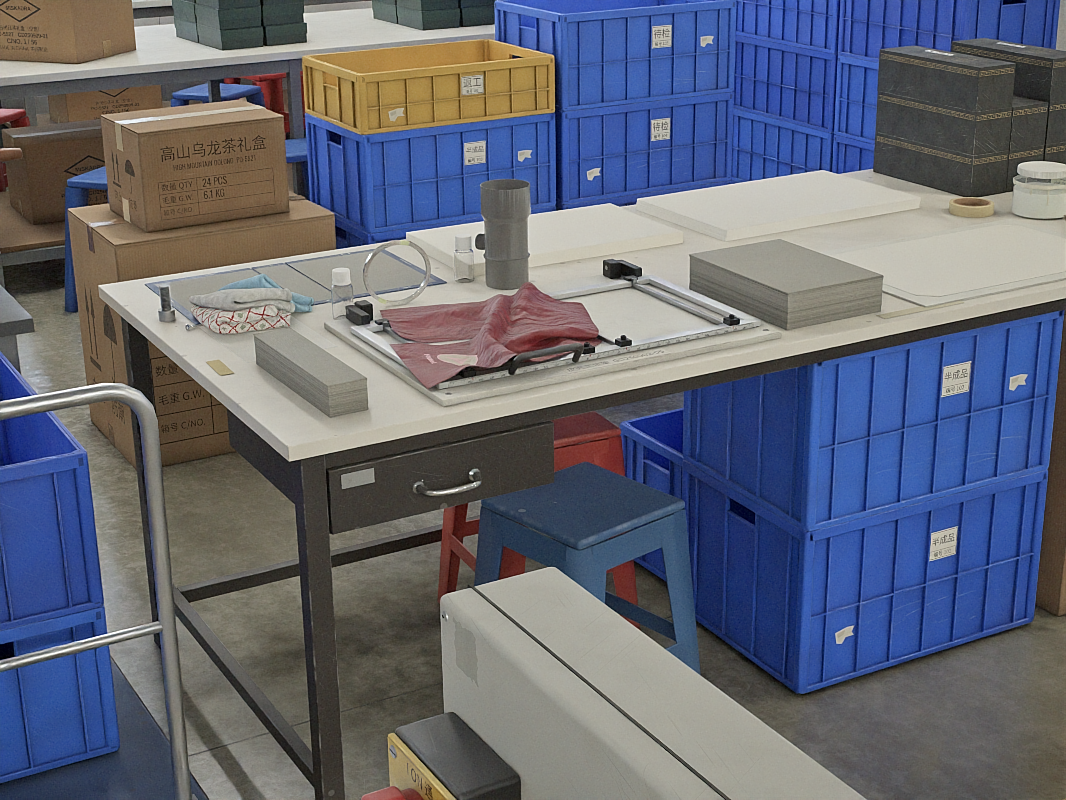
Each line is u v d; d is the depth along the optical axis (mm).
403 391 2689
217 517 4146
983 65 3800
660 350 2828
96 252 4385
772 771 705
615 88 4827
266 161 4435
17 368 3339
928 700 3280
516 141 4719
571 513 3015
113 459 4513
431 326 2958
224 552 3955
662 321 2982
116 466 4467
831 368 3082
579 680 779
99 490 4315
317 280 3292
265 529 4075
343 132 4573
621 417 4765
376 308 3119
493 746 837
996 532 3431
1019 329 3288
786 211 3681
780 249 3211
